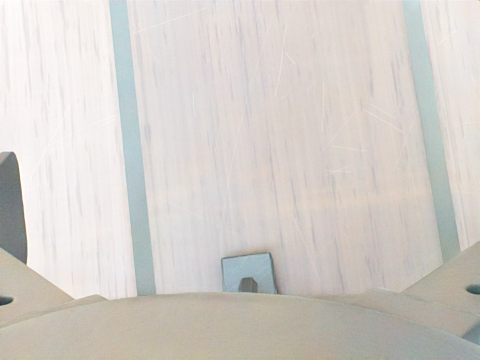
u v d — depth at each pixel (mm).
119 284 359
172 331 61
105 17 380
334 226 356
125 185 367
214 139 367
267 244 357
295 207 359
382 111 363
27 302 114
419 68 366
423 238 352
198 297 65
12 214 185
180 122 369
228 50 373
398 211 355
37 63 379
